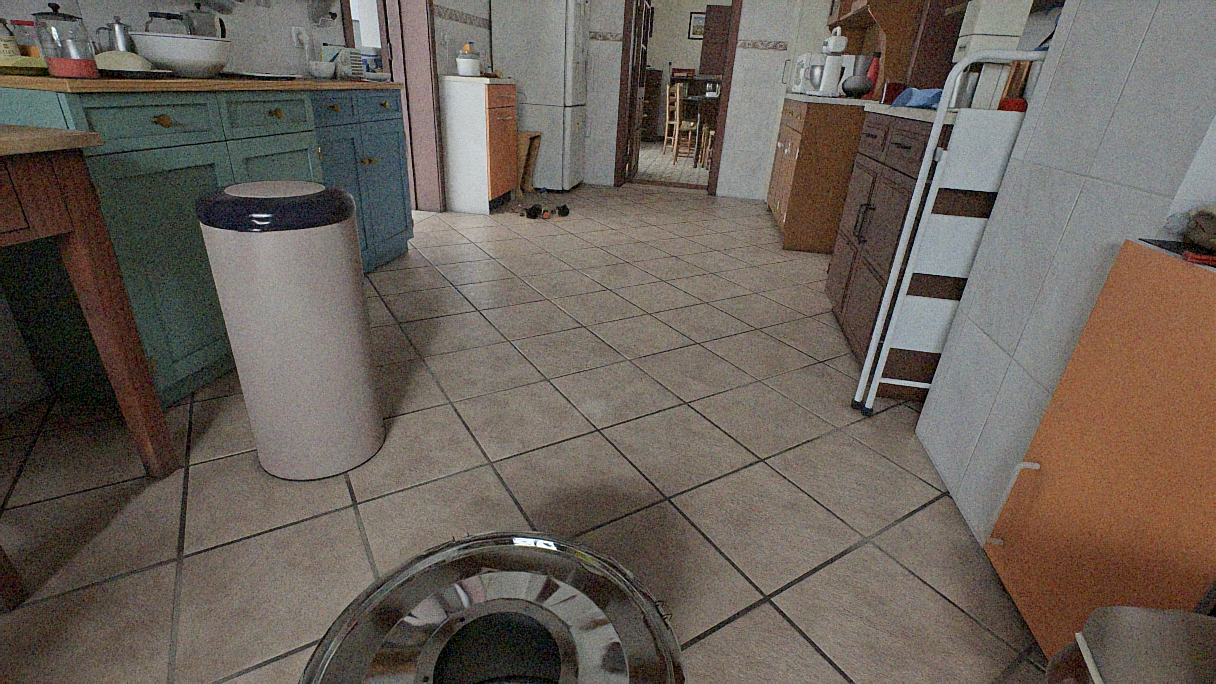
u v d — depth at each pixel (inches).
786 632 41.58
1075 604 36.22
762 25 179.02
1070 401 39.07
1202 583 28.05
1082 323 41.40
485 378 73.15
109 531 46.49
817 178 132.35
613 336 87.35
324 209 45.48
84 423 59.63
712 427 65.83
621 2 183.33
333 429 52.42
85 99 49.36
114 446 56.38
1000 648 41.41
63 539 45.47
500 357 78.74
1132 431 33.49
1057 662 27.32
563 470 57.09
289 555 45.34
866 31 156.76
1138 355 33.77
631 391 72.30
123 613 39.85
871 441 65.12
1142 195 37.32
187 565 43.89
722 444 62.84
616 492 54.52
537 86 175.24
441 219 148.09
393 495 52.34
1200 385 29.52
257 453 56.70
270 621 39.95
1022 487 43.09
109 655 37.05
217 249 44.32
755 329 93.33
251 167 68.76
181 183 59.80
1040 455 41.49
